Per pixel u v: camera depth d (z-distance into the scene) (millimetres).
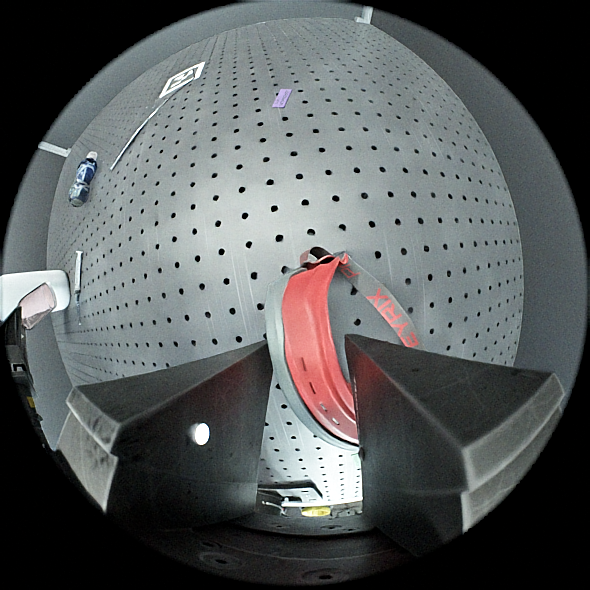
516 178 79
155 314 156
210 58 109
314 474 167
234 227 141
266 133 129
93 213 153
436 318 136
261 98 123
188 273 148
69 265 171
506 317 127
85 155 145
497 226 116
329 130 125
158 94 123
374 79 106
